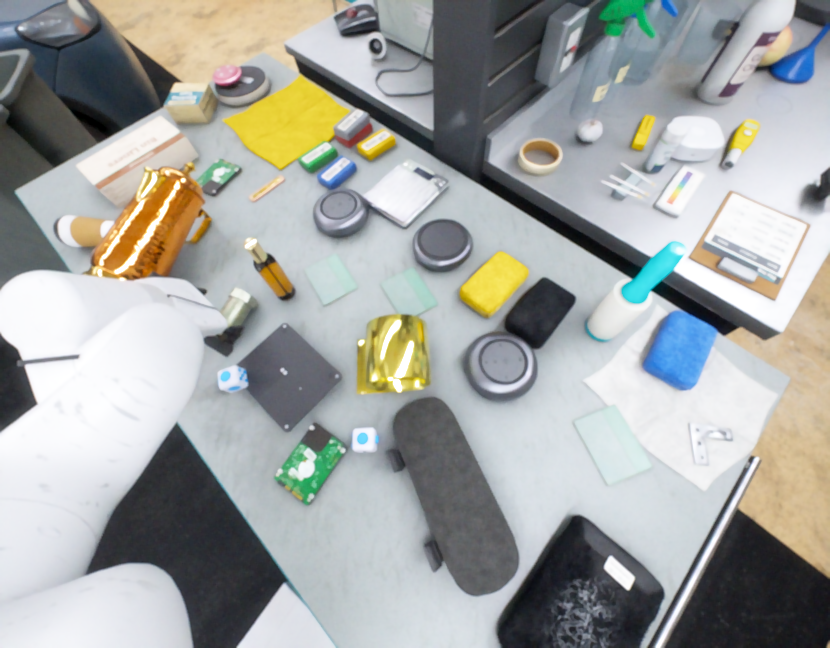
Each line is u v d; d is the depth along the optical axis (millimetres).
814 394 1417
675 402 577
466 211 774
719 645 1105
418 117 887
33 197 860
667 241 691
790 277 644
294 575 502
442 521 487
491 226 753
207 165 879
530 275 696
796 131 802
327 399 609
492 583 455
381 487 545
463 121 731
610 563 462
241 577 1244
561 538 490
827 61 903
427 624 471
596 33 851
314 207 757
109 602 147
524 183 778
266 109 956
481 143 768
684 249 432
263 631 563
